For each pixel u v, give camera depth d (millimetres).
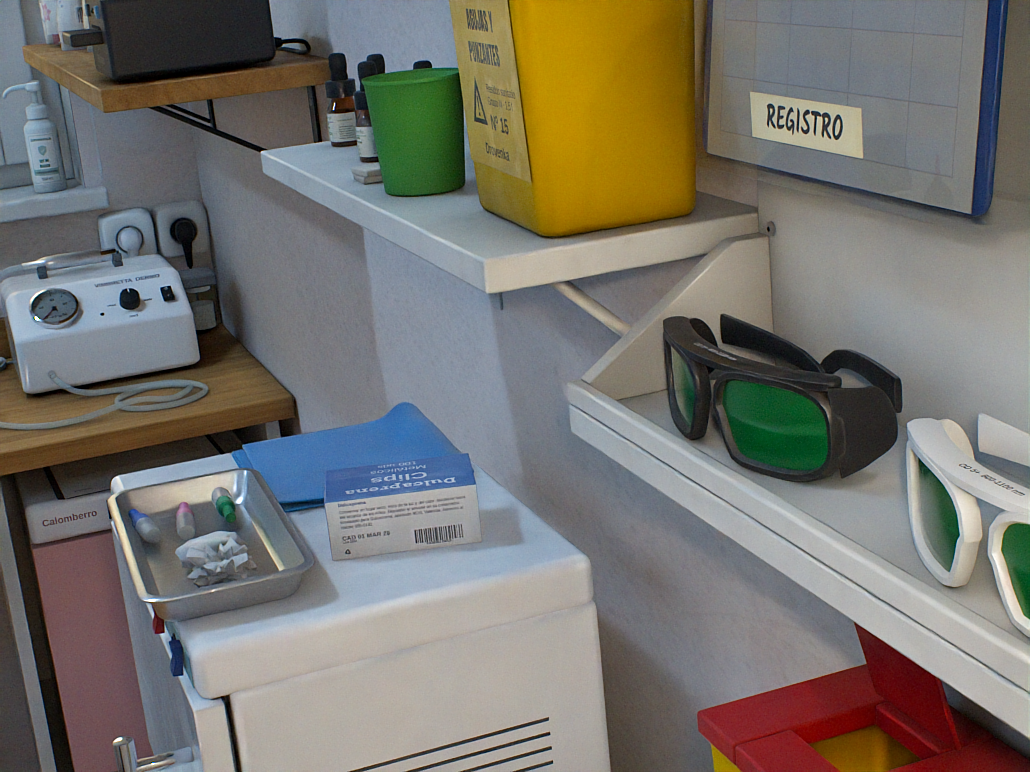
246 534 1086
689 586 1042
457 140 990
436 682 982
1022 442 605
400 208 957
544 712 1015
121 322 2230
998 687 515
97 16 1556
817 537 608
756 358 849
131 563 1000
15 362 2278
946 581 576
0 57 2448
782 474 694
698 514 704
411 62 1383
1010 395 670
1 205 2381
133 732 2178
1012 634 541
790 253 818
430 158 981
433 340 1479
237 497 1148
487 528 1060
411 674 975
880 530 635
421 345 1519
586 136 820
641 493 1088
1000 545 541
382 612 960
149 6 1550
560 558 1001
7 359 2438
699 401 734
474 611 980
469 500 1029
